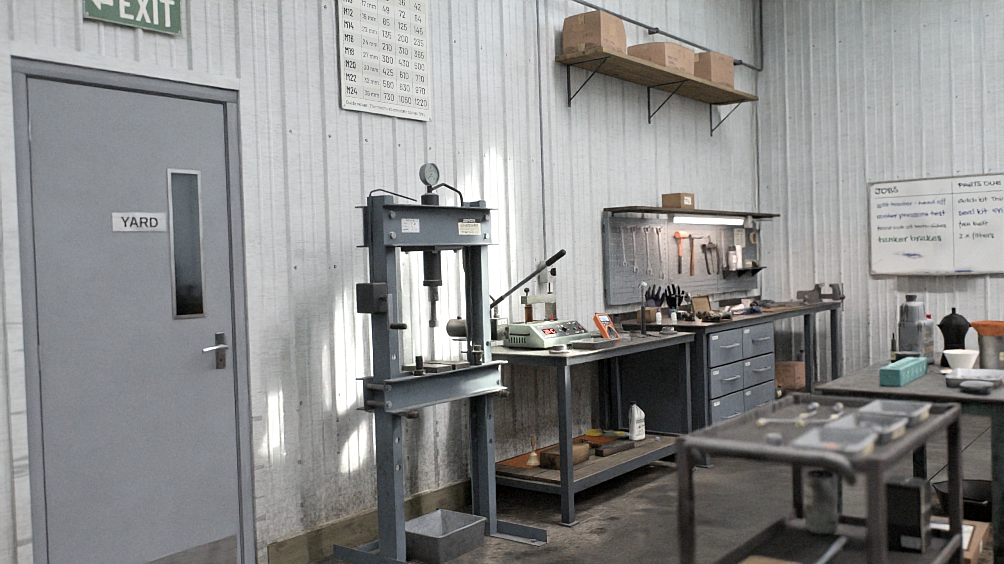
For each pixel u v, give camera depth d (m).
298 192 4.024
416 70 4.606
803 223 7.993
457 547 4.031
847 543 2.533
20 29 3.082
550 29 5.598
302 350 4.034
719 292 7.373
